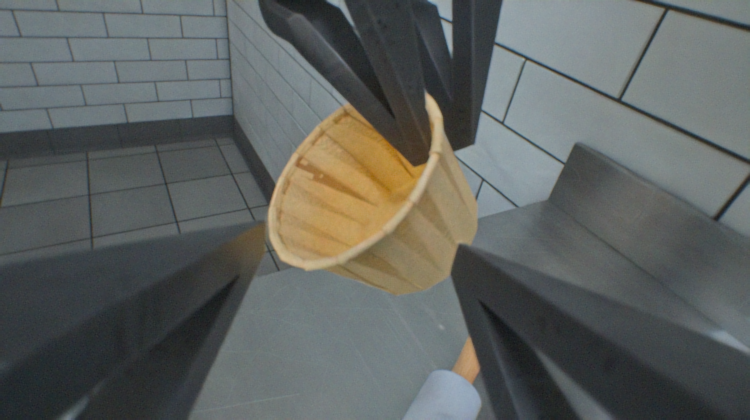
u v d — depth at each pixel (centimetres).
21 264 5.3
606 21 48.6
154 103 209.4
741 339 41.5
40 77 180.9
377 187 18.5
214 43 206.9
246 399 29.8
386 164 17.9
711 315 43.4
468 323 10.1
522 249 48.5
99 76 191.2
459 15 14.2
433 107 12.7
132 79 198.4
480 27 14.1
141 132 214.4
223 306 8.5
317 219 16.8
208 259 7.2
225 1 198.6
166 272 5.9
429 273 14.1
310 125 135.3
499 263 9.2
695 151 43.3
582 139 53.9
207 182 199.9
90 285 5.1
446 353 35.5
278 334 34.5
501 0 14.5
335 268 13.0
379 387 32.1
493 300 8.9
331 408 30.2
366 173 18.0
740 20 38.3
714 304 43.0
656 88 45.3
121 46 188.6
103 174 192.9
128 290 5.1
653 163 47.0
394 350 34.9
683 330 6.2
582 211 54.0
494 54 63.8
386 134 14.2
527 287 7.6
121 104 202.5
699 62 41.6
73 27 176.4
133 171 198.2
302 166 16.7
